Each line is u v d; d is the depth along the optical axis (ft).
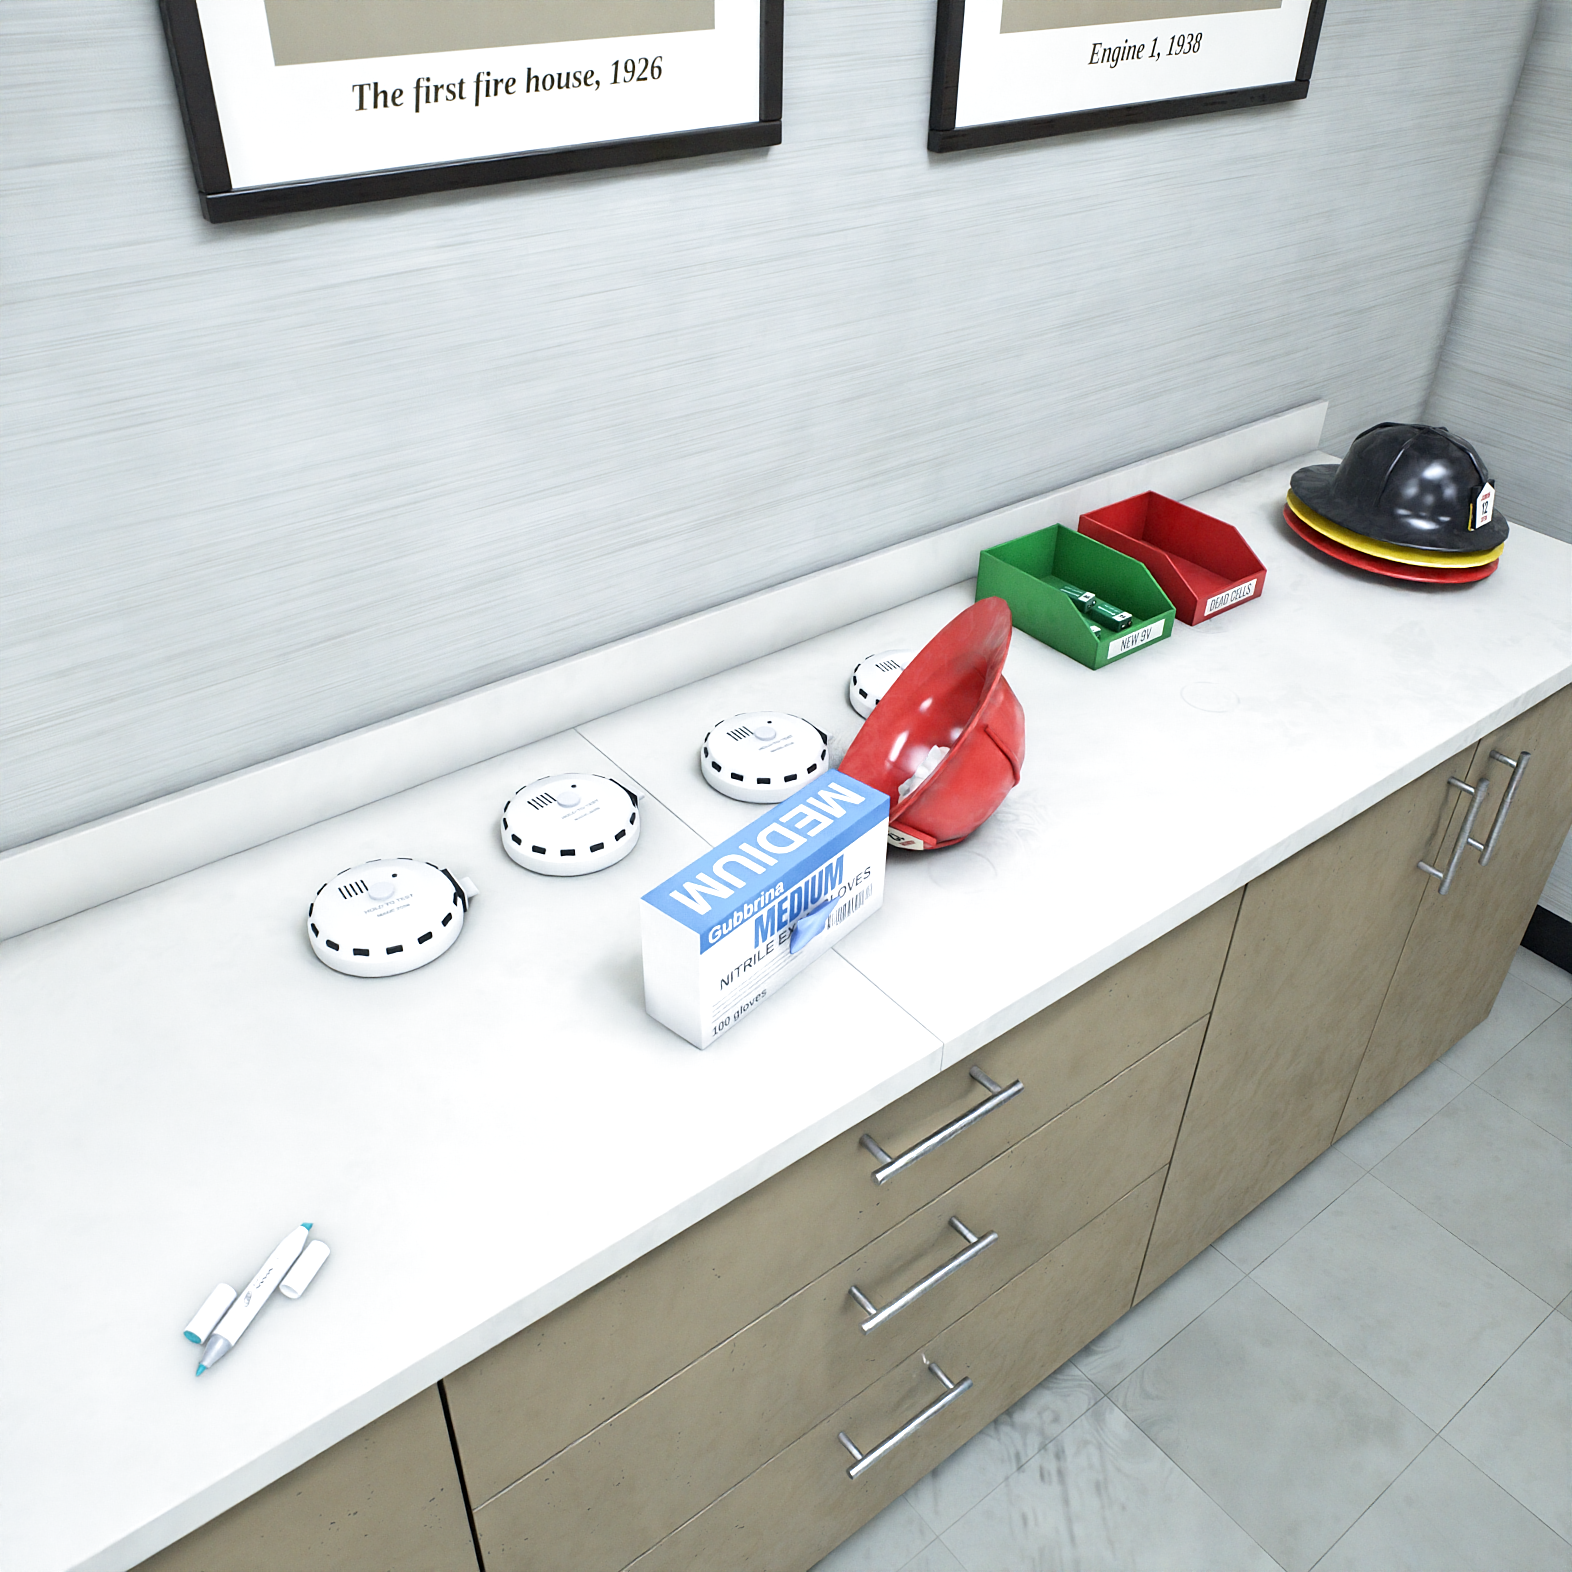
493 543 4.450
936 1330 4.818
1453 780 5.401
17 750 3.808
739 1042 3.733
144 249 3.420
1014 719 4.264
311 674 4.264
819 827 3.832
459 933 4.062
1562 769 6.288
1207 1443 5.924
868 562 5.512
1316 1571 5.499
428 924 3.922
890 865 4.362
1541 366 7.286
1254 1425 5.994
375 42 3.494
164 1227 3.216
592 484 4.581
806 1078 3.633
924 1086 3.930
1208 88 5.472
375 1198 3.296
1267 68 5.633
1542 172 6.955
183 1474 2.747
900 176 4.773
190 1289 3.085
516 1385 3.359
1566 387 7.224
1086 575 5.824
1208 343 6.315
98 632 3.795
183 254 3.481
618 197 4.152
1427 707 5.194
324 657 4.265
